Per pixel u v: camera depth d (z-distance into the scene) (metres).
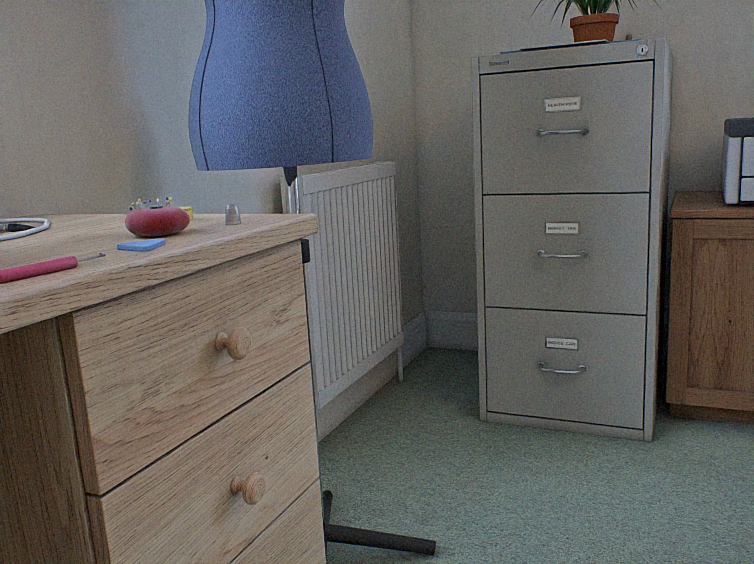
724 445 1.801
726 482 1.622
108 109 1.231
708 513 1.501
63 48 1.139
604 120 1.718
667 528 1.455
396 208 2.217
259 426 0.803
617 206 1.749
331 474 1.766
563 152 1.775
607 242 1.778
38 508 0.622
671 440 1.845
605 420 1.880
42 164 1.111
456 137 2.536
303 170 1.855
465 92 2.487
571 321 1.860
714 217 1.777
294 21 1.107
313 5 1.129
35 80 1.093
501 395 1.989
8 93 1.051
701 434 1.870
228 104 1.076
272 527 0.837
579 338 1.861
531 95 1.777
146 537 0.639
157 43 1.336
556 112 1.760
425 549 1.393
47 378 0.579
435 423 2.034
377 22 2.245
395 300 2.228
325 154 1.148
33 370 0.584
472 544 1.438
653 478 1.658
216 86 1.082
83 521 0.600
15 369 0.594
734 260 1.791
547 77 1.751
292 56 1.102
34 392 0.590
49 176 1.124
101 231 0.809
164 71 1.357
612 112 1.707
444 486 1.676
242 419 0.772
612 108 1.705
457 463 1.786
